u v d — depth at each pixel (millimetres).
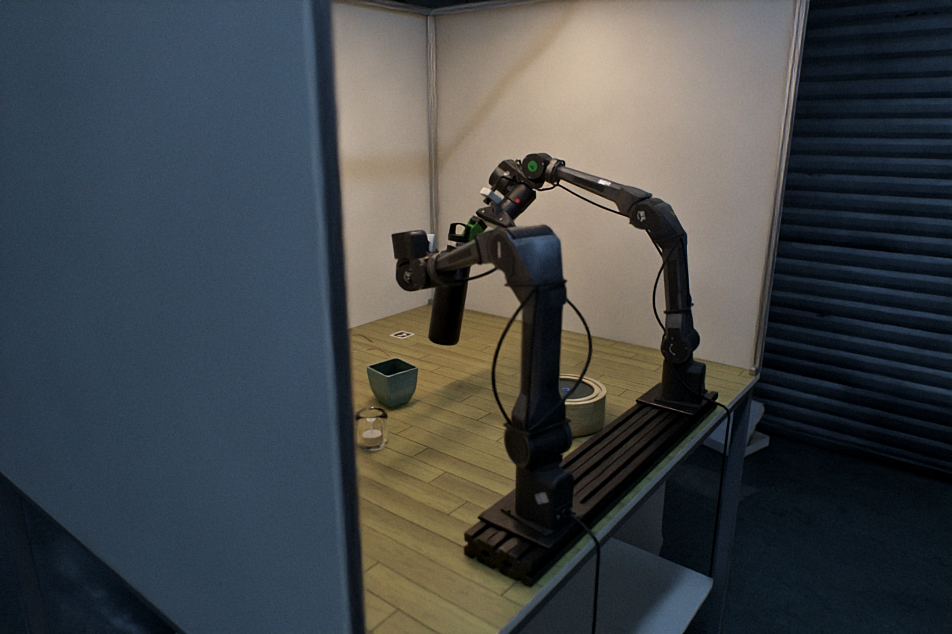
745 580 2252
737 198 1651
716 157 1660
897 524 2568
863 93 2827
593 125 1846
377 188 2057
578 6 1797
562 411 962
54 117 744
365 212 2034
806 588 2213
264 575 675
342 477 565
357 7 1876
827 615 2092
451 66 2102
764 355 3294
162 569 841
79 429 916
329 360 531
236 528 690
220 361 635
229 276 591
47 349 924
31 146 802
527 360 926
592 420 1348
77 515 1004
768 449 3158
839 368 3088
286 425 587
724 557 1842
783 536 2492
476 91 2064
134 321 732
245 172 542
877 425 3025
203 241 606
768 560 2355
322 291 514
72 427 932
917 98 2709
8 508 1347
